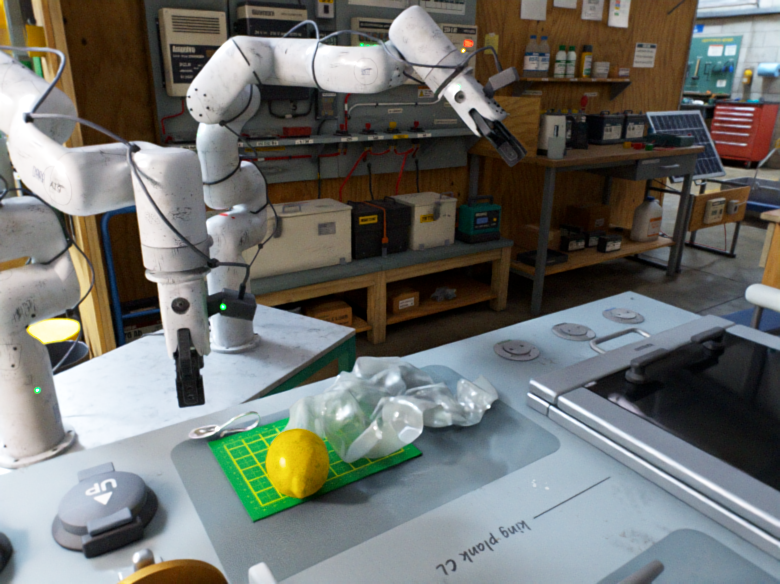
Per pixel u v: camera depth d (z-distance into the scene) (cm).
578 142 347.2
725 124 888.8
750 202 546.6
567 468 76.7
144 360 130.9
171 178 63.0
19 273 91.5
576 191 421.1
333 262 278.4
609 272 406.6
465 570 60.7
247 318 72.6
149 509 67.4
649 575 55.0
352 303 321.3
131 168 62.4
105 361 130.2
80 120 63.5
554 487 73.1
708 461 71.1
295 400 91.7
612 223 455.9
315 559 61.7
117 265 263.0
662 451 72.9
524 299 355.3
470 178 357.0
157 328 251.8
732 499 65.4
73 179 61.7
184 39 233.9
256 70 105.2
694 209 391.7
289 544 63.6
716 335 98.8
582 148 346.0
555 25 363.4
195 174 65.0
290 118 277.7
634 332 108.6
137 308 249.9
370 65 96.0
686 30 435.4
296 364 130.1
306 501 70.1
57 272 95.3
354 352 150.3
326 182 308.4
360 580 59.3
